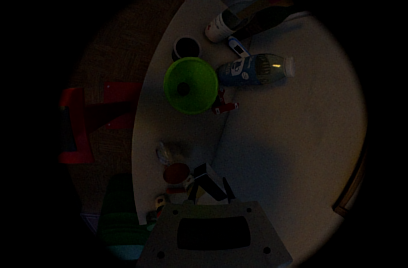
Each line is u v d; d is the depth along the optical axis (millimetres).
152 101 250
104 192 828
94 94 565
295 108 226
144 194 319
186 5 171
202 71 227
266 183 264
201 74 236
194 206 107
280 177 234
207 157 439
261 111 318
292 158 218
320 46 142
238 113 403
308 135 192
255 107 340
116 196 650
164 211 93
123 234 386
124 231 412
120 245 299
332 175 128
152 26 618
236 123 405
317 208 133
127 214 559
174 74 197
